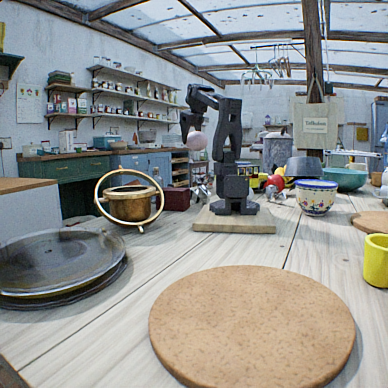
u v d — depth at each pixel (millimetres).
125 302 249
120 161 2571
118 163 2581
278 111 5850
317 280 283
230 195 500
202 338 183
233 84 5737
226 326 197
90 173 2291
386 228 415
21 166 1971
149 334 189
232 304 228
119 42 2956
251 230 455
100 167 2395
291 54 3563
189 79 4724
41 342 175
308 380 134
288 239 422
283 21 2475
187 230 480
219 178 583
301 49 3279
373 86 4371
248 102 6126
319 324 189
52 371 147
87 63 2572
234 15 2470
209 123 5727
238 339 180
